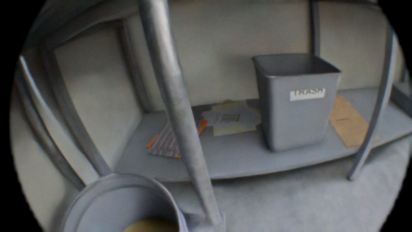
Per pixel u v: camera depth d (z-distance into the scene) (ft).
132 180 1.247
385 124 2.164
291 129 2.110
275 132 2.145
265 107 2.188
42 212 1.008
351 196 1.978
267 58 2.413
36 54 1.167
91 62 2.276
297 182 2.545
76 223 0.947
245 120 3.087
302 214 2.053
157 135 3.080
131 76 3.620
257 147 2.500
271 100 1.897
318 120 2.021
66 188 1.507
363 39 2.865
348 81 3.526
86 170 1.967
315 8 2.555
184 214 1.781
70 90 1.825
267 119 2.192
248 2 2.810
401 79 3.110
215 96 3.923
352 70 3.354
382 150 2.414
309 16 2.828
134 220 1.485
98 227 1.150
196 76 3.680
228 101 3.753
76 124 1.690
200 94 3.905
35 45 1.080
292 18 2.904
